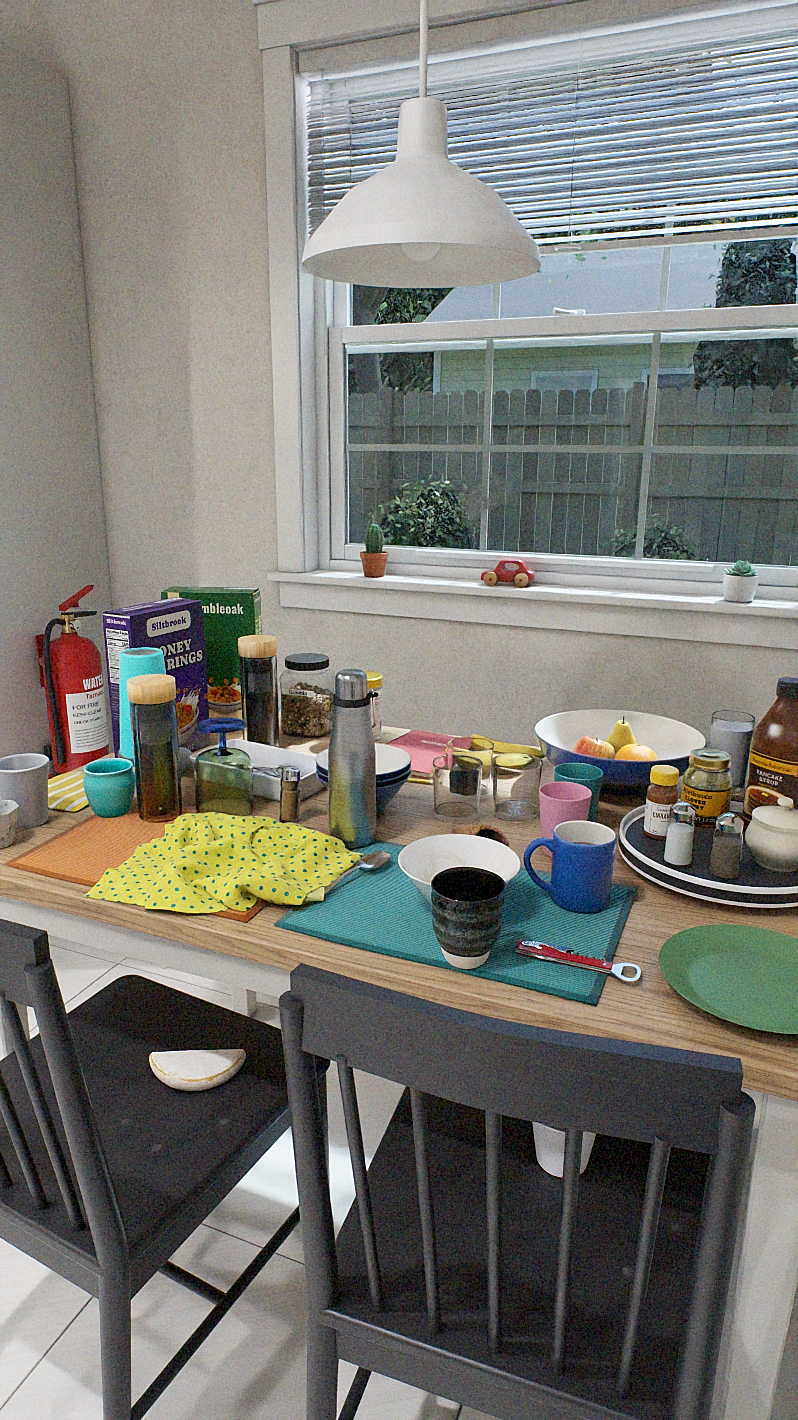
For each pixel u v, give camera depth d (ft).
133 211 7.391
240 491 7.682
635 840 4.216
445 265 4.353
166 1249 3.501
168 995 4.799
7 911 4.332
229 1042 4.424
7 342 7.062
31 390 7.339
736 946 3.458
